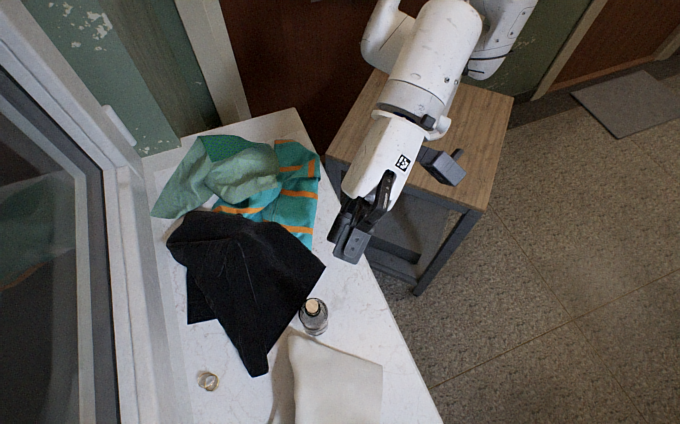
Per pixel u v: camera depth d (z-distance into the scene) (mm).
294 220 586
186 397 461
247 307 502
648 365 1362
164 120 614
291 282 524
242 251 530
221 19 1044
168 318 512
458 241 993
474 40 381
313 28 1224
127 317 416
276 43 1217
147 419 363
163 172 645
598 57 2089
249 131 700
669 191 1784
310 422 397
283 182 599
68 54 472
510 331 1422
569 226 1673
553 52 1817
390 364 483
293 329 506
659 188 1793
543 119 2033
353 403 421
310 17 1186
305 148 661
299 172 604
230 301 502
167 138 648
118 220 482
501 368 1351
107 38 474
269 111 1458
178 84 942
